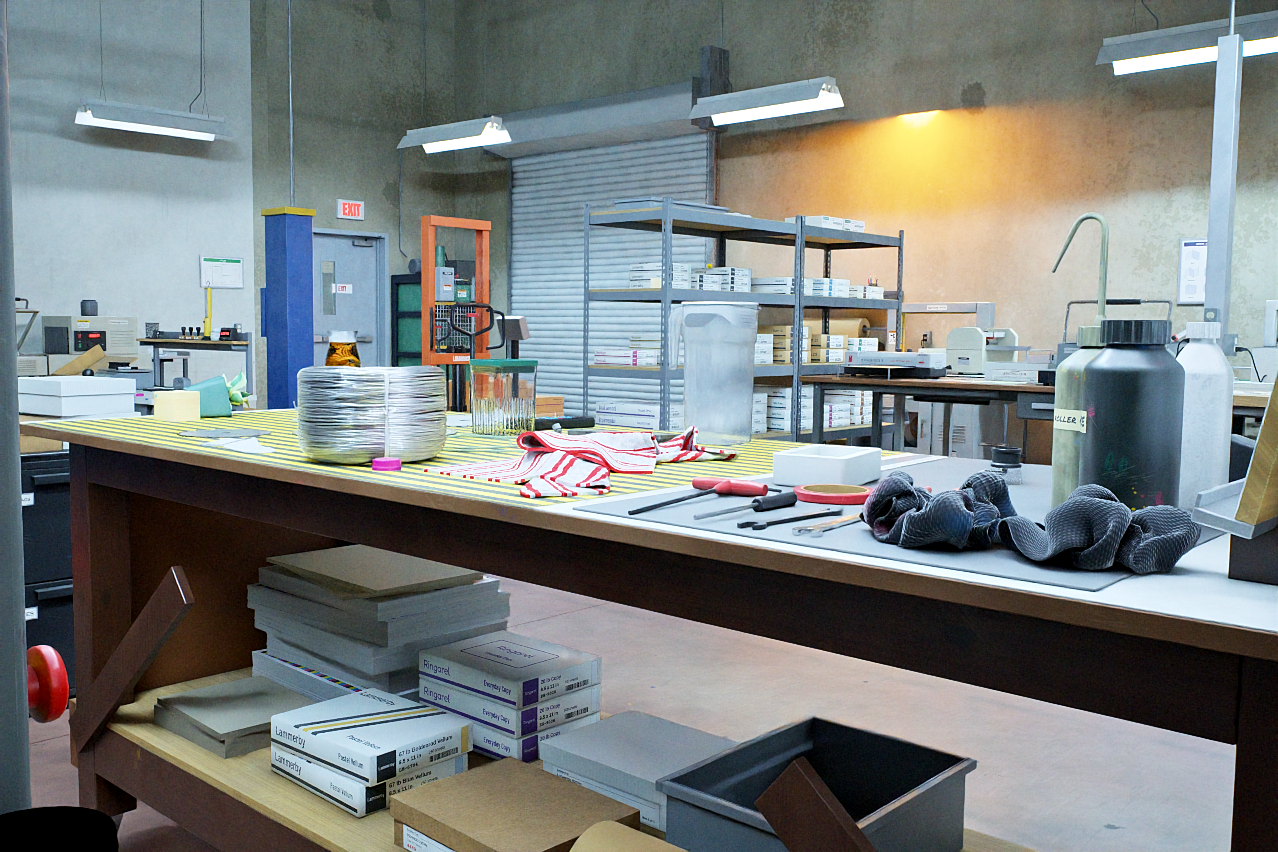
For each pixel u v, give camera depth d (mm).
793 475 1474
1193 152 8112
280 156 11871
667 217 5968
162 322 11060
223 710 2194
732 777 1762
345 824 1811
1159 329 1131
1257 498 881
